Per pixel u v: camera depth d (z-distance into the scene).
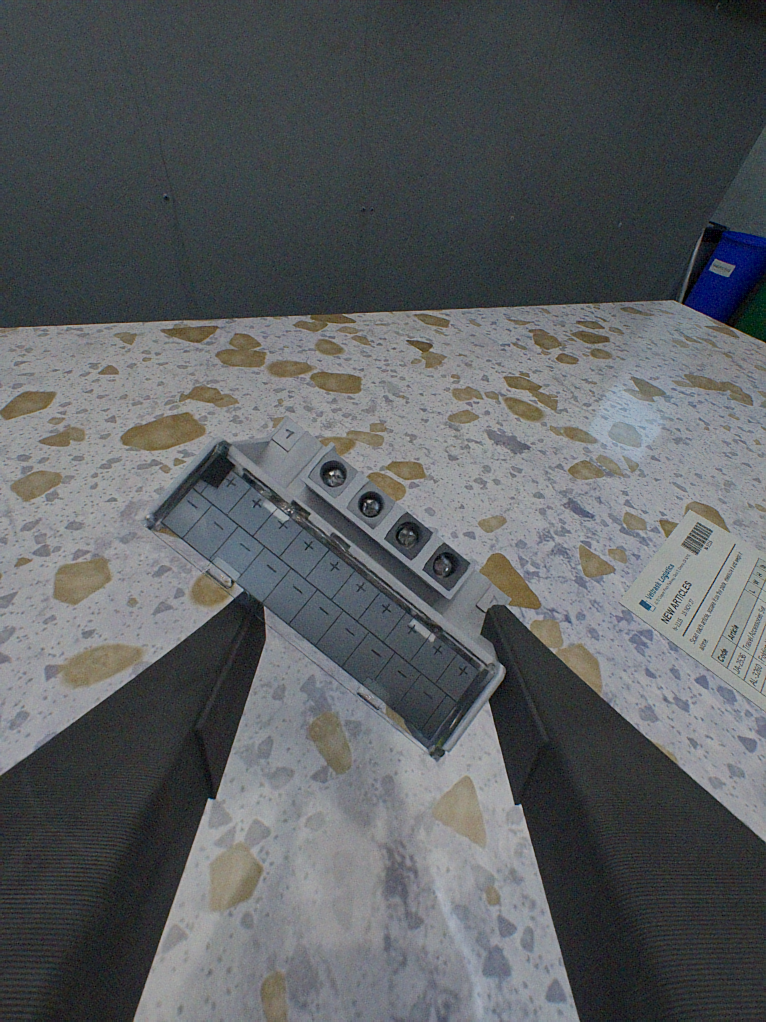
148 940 0.052
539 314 0.606
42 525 0.239
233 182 0.567
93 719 0.061
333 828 0.159
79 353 0.373
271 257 0.652
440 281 0.801
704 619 0.251
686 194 0.889
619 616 0.245
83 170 0.502
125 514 0.252
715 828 0.056
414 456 0.329
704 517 0.321
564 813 0.061
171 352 0.395
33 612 0.202
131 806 0.051
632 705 0.208
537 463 0.343
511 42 0.581
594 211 0.828
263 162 0.565
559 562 0.269
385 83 0.558
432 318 0.541
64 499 0.254
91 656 0.191
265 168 0.571
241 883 0.145
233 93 0.507
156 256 0.592
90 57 0.444
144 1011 0.123
